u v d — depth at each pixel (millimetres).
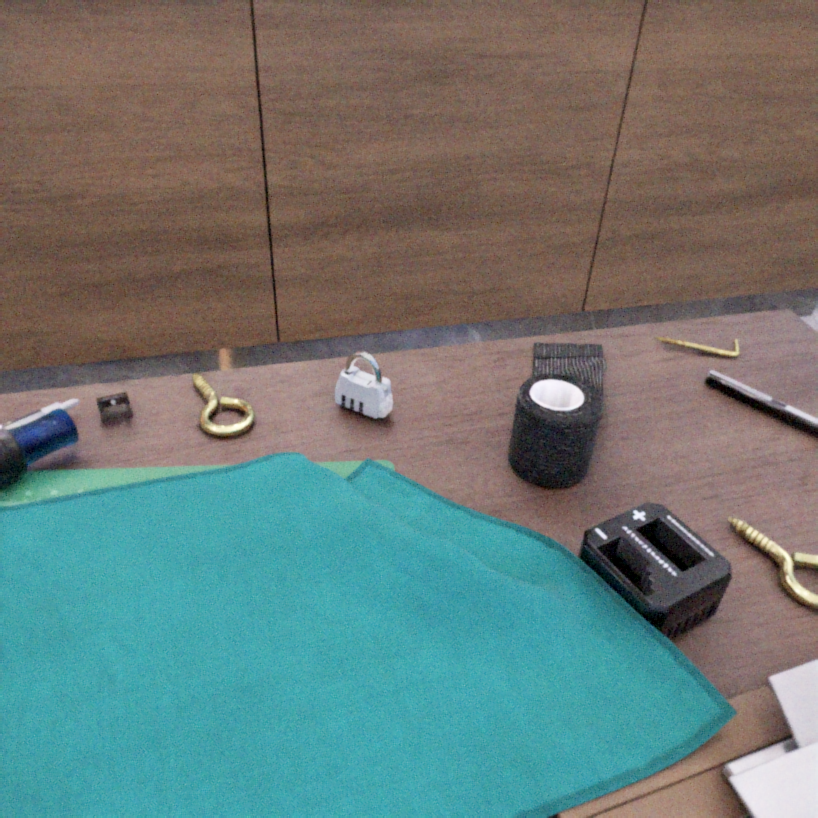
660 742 290
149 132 1295
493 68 1373
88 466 406
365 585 341
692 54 1449
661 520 351
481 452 427
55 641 316
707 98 1513
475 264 1614
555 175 1533
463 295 1654
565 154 1510
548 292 1705
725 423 456
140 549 356
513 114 1434
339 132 1374
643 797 275
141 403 450
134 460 411
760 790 268
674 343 518
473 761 284
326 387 470
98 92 1239
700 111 1526
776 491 411
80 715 290
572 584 349
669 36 1417
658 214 1651
